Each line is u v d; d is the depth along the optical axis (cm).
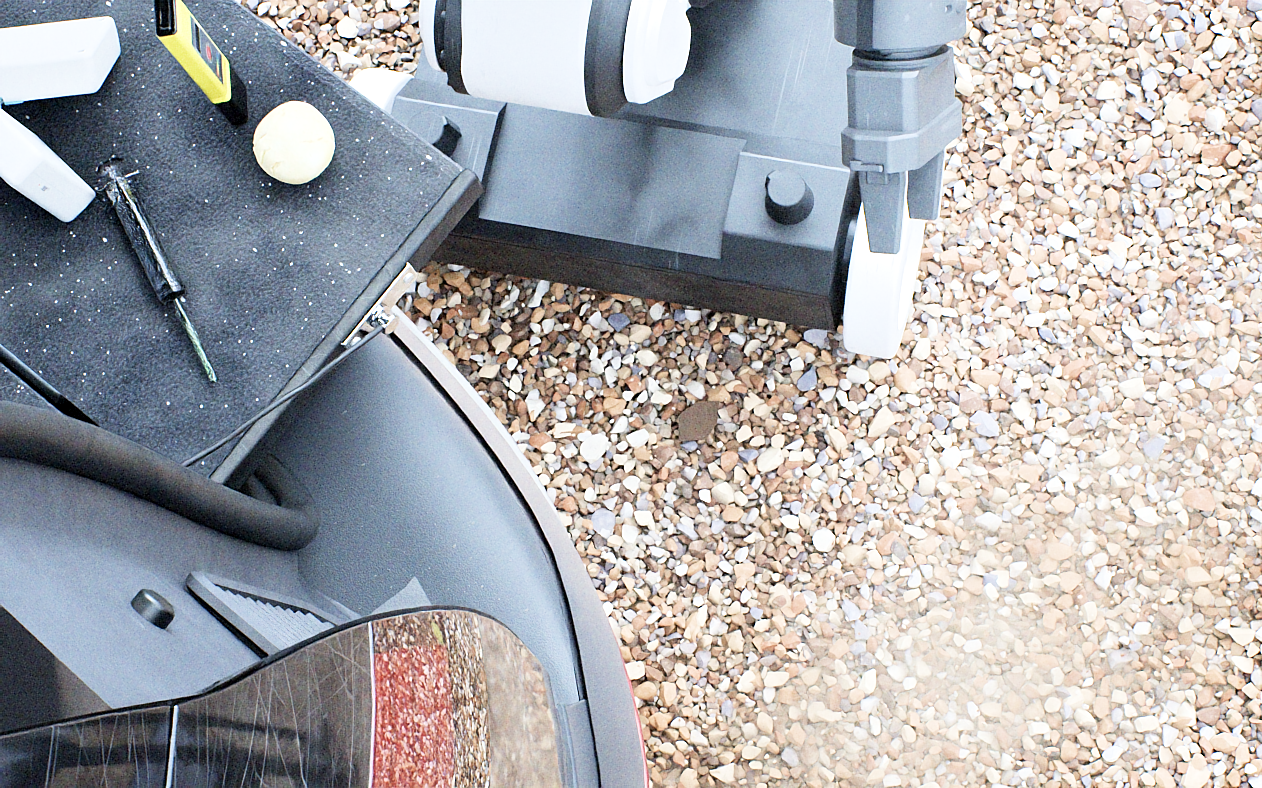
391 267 158.7
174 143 163.5
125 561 124.4
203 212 161.8
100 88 165.4
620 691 163.9
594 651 161.7
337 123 162.1
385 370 167.3
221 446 148.0
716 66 231.2
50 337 161.0
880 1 152.9
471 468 164.8
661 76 191.6
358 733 108.8
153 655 111.3
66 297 161.6
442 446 165.0
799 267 221.9
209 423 157.7
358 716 108.9
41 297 161.9
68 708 102.7
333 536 163.5
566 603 162.7
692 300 233.9
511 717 127.8
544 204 227.7
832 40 230.1
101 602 113.0
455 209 160.0
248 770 101.9
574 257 228.6
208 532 140.2
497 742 124.3
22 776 91.6
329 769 106.5
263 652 128.4
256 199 161.5
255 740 102.4
